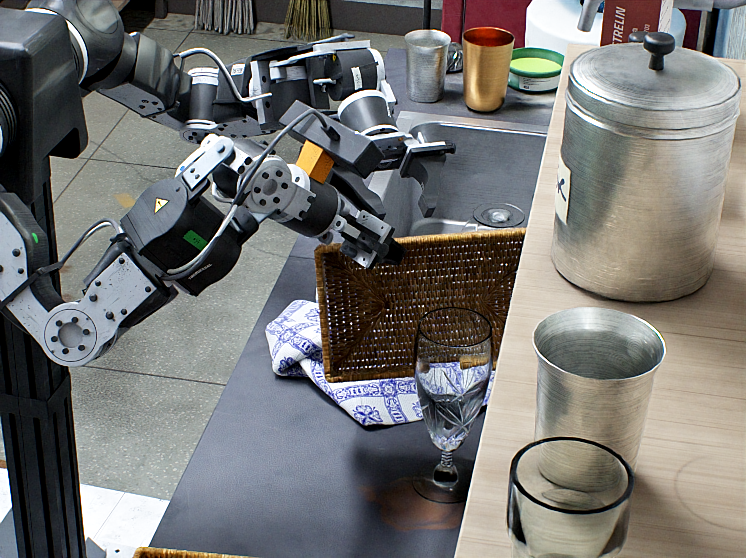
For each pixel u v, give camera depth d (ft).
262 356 5.657
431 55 7.498
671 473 2.757
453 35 10.198
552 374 2.553
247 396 5.436
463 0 10.073
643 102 3.033
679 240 3.178
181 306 11.082
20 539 5.956
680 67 3.162
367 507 4.925
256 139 13.497
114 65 5.516
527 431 2.854
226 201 4.486
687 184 3.109
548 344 2.672
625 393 2.538
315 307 5.852
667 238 3.167
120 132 13.546
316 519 4.867
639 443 2.657
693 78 3.116
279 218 4.653
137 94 5.651
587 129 3.116
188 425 9.846
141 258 4.471
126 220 4.541
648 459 2.791
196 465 5.089
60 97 5.037
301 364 5.487
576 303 3.251
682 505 2.680
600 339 2.708
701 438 2.850
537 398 2.646
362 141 4.574
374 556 4.723
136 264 4.548
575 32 8.673
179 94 5.866
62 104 5.060
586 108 3.097
